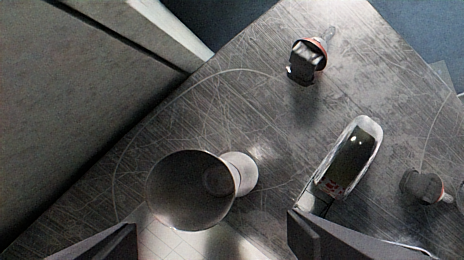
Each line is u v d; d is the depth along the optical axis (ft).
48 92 0.354
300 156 0.759
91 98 0.438
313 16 0.772
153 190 0.412
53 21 0.292
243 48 0.692
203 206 0.512
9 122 0.329
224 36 2.985
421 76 0.919
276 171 0.730
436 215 0.937
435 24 4.193
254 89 0.706
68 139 0.454
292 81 0.750
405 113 0.895
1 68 0.275
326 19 0.788
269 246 0.717
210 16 2.912
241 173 0.612
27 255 0.480
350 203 0.818
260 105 0.713
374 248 0.171
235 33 3.038
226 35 2.995
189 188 0.511
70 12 0.312
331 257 0.203
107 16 0.358
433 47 4.175
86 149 0.519
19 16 0.256
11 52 0.273
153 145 0.599
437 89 0.943
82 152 0.514
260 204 0.710
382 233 0.858
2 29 0.250
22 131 0.357
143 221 0.554
